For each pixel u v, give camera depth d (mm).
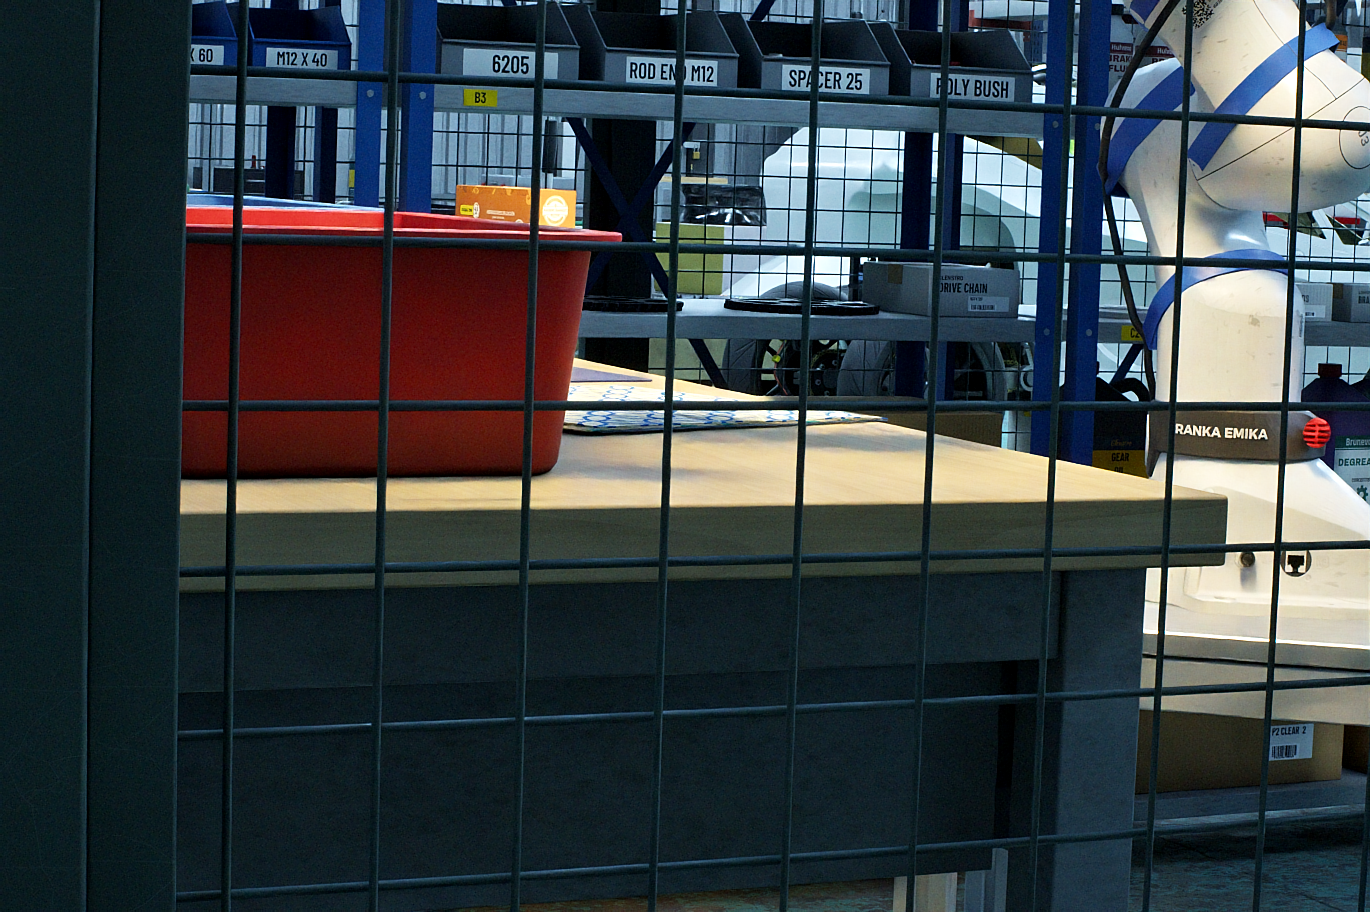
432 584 1392
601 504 1425
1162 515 1555
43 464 884
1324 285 4850
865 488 1538
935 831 1617
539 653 1455
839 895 4535
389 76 942
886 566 1490
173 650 916
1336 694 2046
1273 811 5238
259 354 1460
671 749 1546
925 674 1604
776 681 1568
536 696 1512
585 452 1666
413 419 1500
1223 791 4786
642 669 1479
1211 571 2184
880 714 1595
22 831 892
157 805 919
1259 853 1111
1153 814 1088
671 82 4261
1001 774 1656
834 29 4560
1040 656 1063
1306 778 4877
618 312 4293
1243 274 2193
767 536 1461
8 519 881
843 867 1595
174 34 897
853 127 4582
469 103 4121
